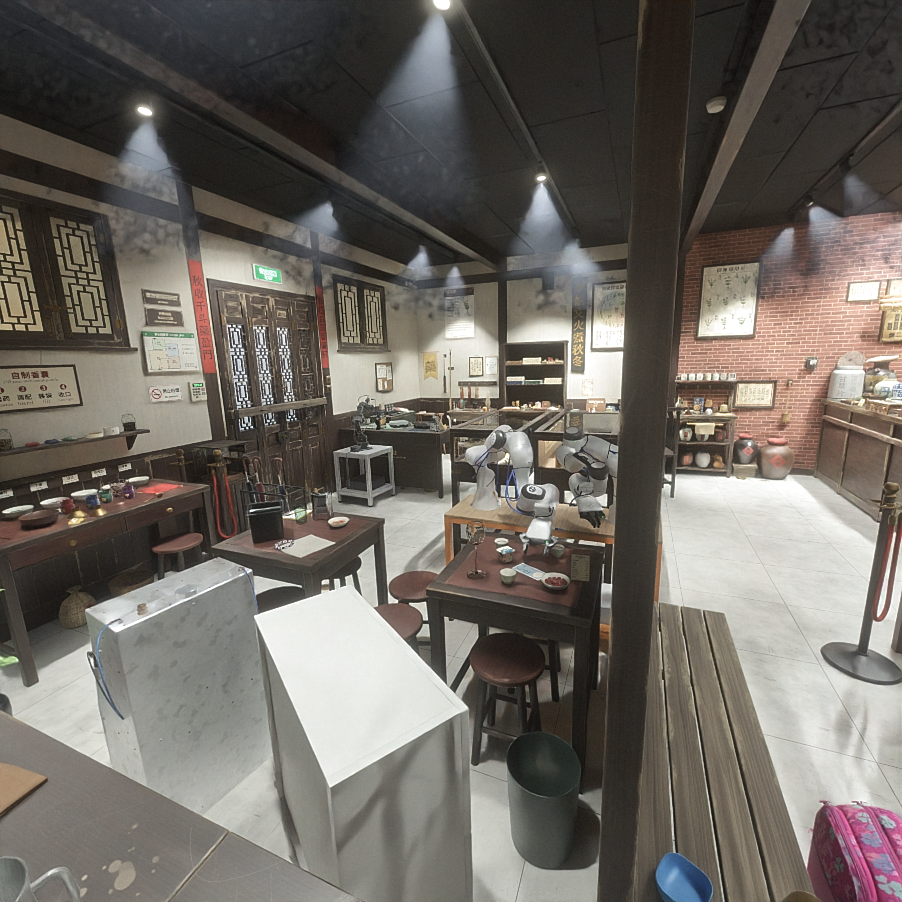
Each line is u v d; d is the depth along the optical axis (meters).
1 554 2.139
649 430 0.604
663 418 0.595
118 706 1.437
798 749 1.793
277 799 1.651
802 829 1.495
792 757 1.759
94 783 0.761
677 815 1.116
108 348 3.068
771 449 5.437
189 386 3.649
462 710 1.072
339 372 5.489
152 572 3.184
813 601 2.837
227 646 1.626
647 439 0.608
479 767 1.756
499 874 1.391
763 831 1.073
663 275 0.562
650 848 1.043
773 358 5.530
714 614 1.962
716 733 1.352
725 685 1.544
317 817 1.143
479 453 2.565
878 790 1.618
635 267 0.572
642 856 1.027
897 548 2.108
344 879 0.942
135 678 1.375
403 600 2.185
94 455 3.049
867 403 4.318
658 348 0.580
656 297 0.570
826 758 1.750
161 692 1.444
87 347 2.951
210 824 0.687
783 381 5.536
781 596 2.905
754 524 4.115
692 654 1.707
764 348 5.544
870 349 5.154
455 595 1.664
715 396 5.853
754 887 0.962
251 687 1.727
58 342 2.833
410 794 1.014
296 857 1.455
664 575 3.223
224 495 3.420
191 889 0.603
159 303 3.397
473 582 1.746
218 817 1.591
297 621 1.460
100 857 0.645
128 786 0.754
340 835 0.919
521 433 2.219
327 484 5.382
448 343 7.148
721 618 1.931
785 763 1.734
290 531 2.331
